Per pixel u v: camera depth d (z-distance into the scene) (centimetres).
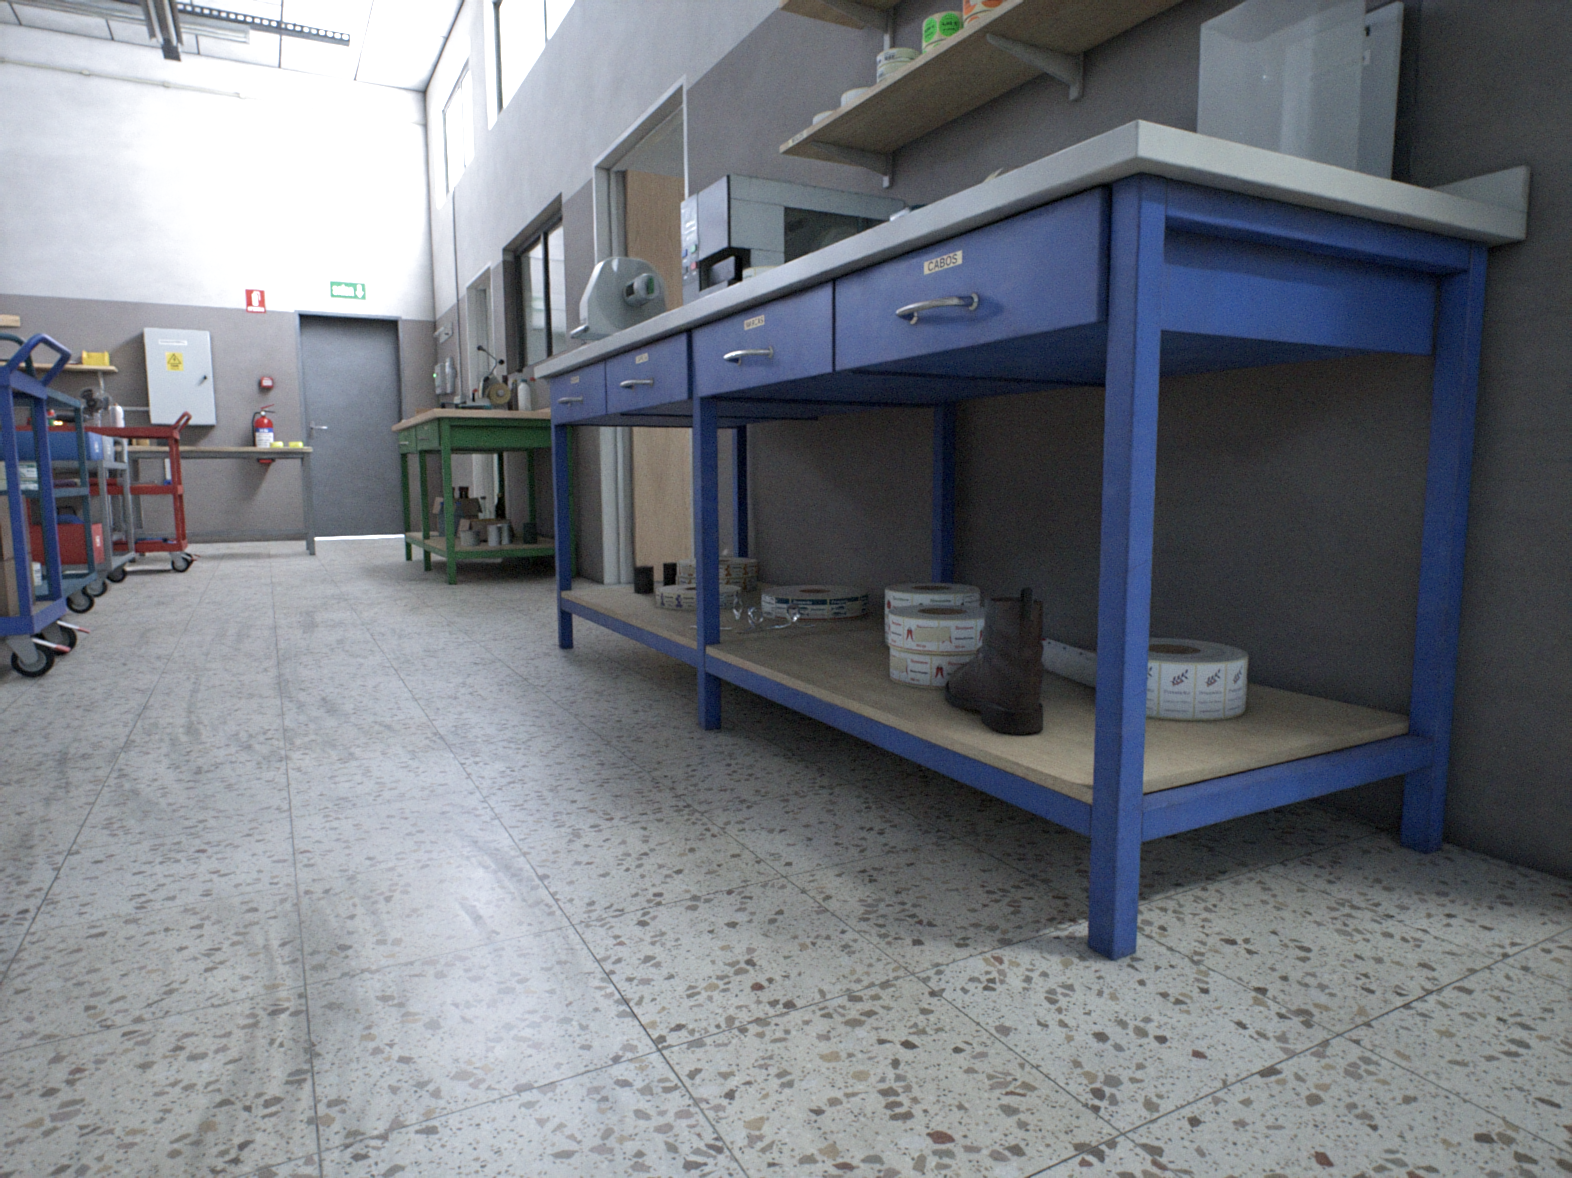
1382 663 150.5
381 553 715.1
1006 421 223.1
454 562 500.0
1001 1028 96.6
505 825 154.0
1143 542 105.0
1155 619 188.9
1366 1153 78.3
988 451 229.2
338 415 891.5
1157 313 102.5
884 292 139.2
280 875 135.0
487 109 667.2
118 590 486.3
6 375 258.8
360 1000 102.5
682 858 140.3
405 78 852.3
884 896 127.2
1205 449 176.5
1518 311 131.2
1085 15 178.5
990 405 227.6
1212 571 176.7
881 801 164.3
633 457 493.3
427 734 209.0
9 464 261.4
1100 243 103.6
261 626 364.0
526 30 602.9
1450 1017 97.7
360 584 506.4
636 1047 93.8
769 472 328.8
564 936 116.6
